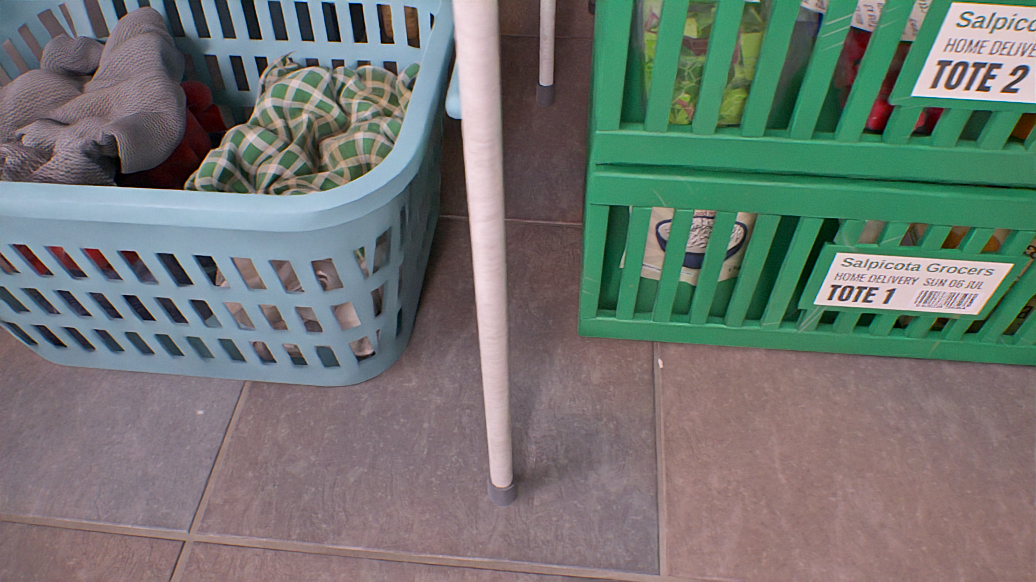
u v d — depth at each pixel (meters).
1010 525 0.550
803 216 0.525
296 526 0.554
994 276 0.548
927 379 0.636
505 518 0.558
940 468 0.582
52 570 0.532
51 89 0.578
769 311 0.603
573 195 0.787
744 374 0.641
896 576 0.527
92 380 0.638
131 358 0.618
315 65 0.946
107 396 0.628
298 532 0.551
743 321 0.627
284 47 0.716
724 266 0.666
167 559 0.538
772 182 0.502
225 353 0.600
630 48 0.586
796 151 0.475
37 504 0.564
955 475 0.578
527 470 0.584
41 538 0.547
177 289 0.516
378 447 0.597
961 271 0.547
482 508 0.563
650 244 0.659
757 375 0.640
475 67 0.275
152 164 0.568
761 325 0.620
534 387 0.633
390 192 0.438
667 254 0.563
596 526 0.554
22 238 0.479
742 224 0.633
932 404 0.620
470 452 0.594
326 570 0.533
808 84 0.437
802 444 0.597
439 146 0.681
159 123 0.574
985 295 0.565
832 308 0.593
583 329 0.643
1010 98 0.431
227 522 0.556
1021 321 0.630
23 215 0.433
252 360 0.600
